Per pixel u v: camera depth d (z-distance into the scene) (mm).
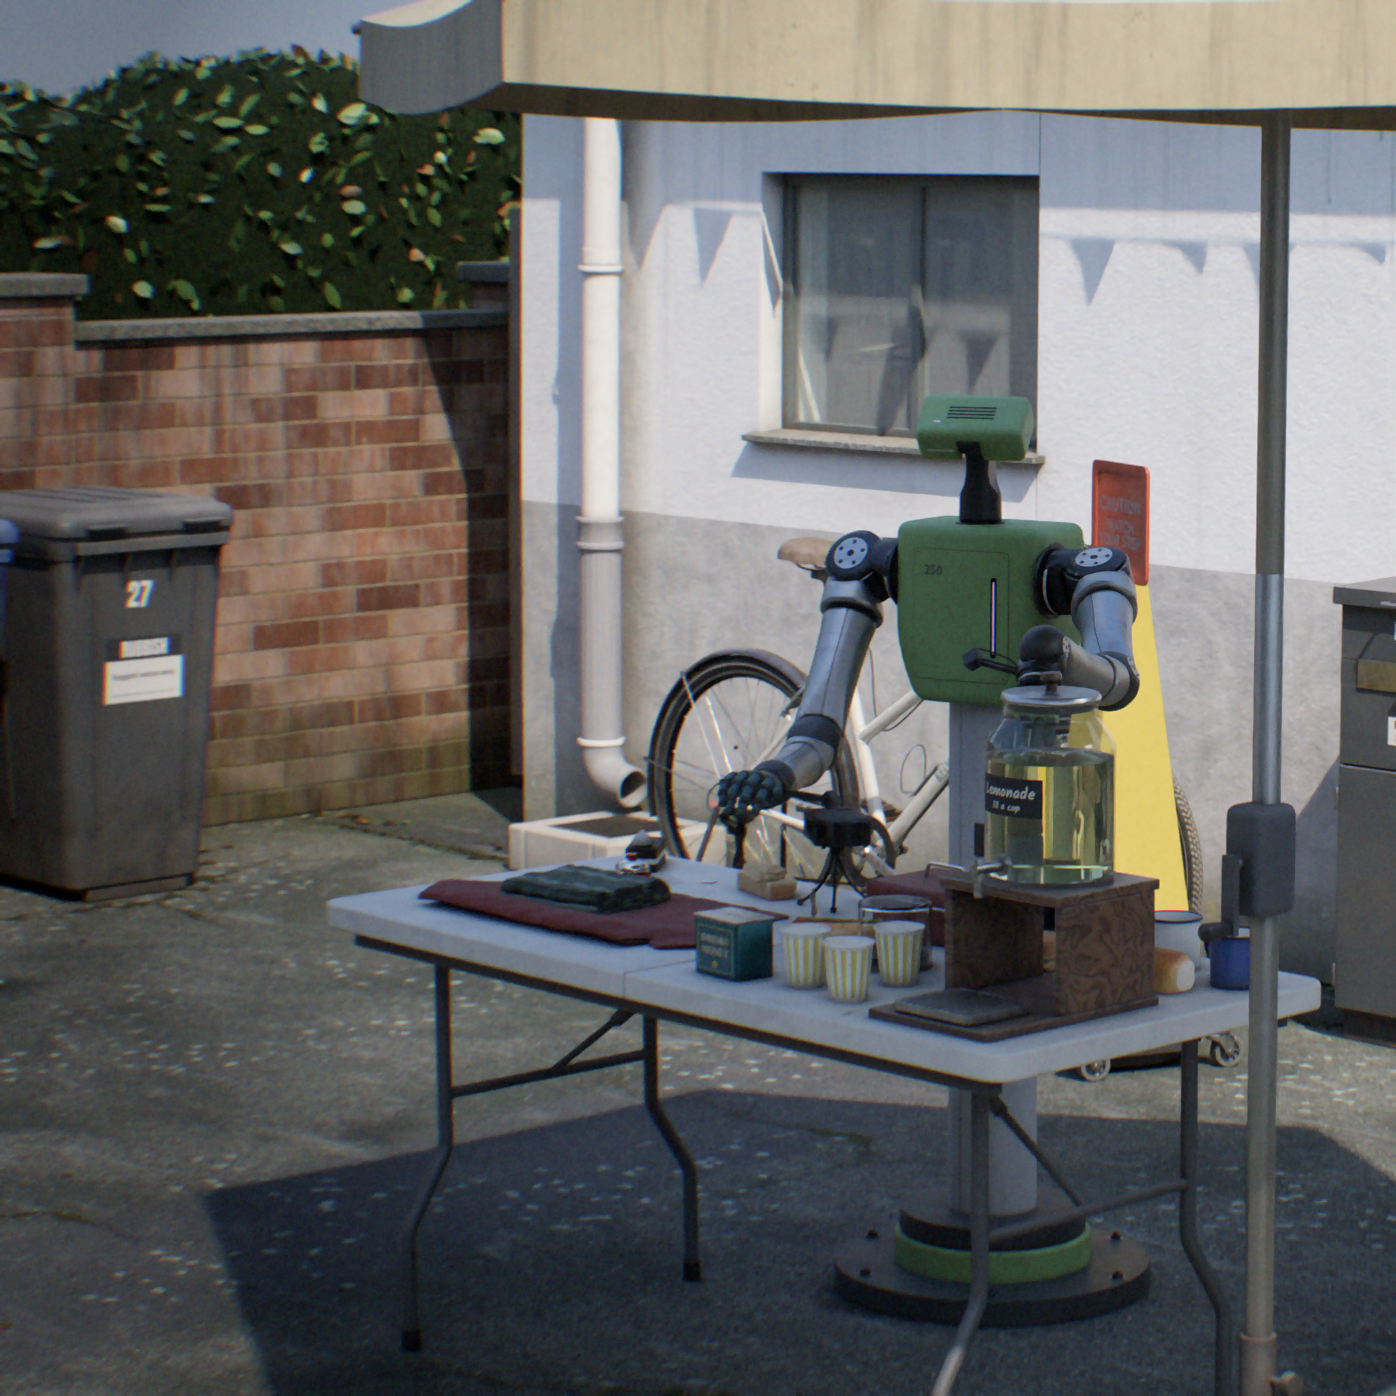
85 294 10571
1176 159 9381
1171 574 9479
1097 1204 5649
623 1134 7696
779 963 5826
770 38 4065
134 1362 6092
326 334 11292
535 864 10446
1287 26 3965
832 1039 5453
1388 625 8487
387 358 11468
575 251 10836
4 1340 6170
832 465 10219
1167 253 9419
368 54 5226
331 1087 8011
